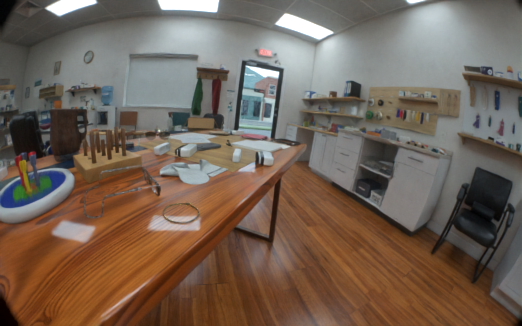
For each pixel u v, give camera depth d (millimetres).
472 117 957
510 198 500
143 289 115
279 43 3479
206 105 3417
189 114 3235
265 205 1809
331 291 825
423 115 1512
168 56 2858
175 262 163
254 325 600
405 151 1417
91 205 202
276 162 642
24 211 79
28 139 473
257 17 2819
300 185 2481
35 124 522
